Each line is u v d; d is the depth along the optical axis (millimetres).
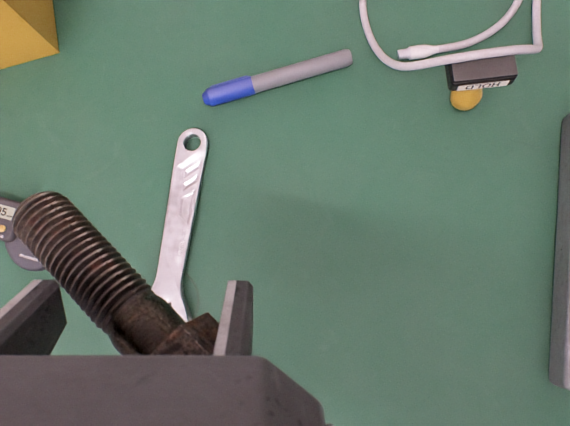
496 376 352
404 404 356
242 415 92
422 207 386
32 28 419
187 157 410
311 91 419
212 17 447
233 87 411
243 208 404
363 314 373
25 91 455
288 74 409
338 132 408
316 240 390
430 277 373
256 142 415
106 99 442
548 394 346
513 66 339
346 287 379
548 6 410
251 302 159
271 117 418
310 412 107
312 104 416
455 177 388
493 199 380
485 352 357
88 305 169
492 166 386
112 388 98
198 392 98
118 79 445
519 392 348
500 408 347
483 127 394
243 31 440
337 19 431
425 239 380
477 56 334
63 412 92
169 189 415
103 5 465
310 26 433
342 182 398
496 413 347
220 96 413
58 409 93
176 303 380
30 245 180
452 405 352
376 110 408
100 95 444
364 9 423
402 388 358
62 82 452
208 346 159
